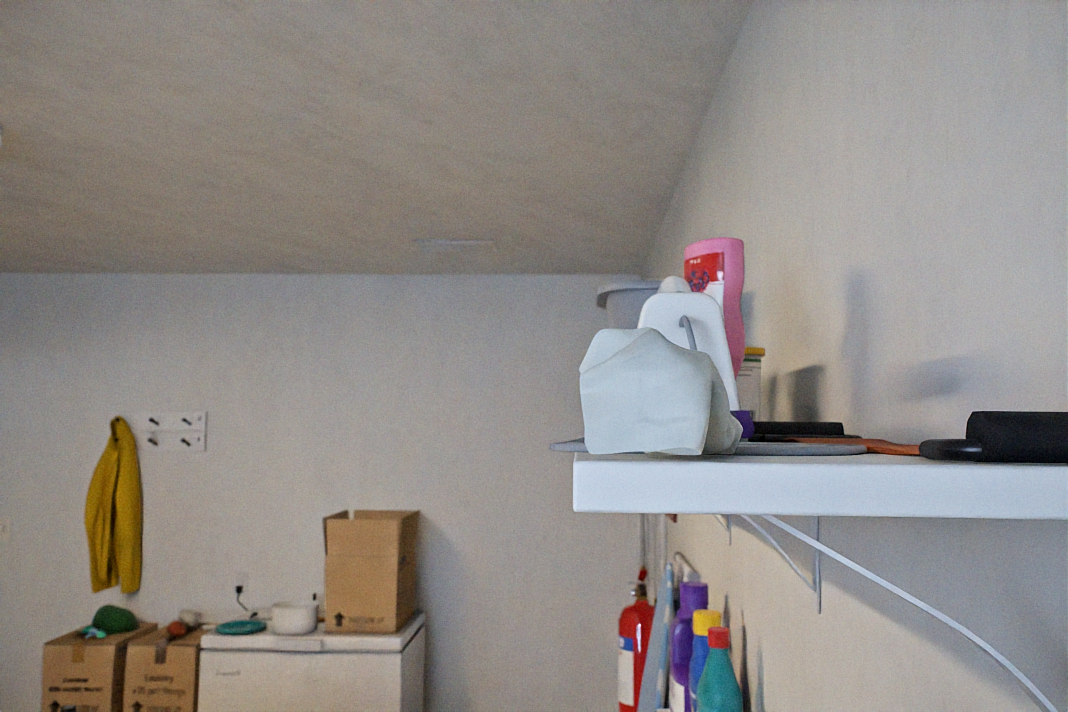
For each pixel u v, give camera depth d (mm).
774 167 1351
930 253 752
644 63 1794
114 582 4185
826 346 1063
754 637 1491
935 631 741
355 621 3595
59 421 4279
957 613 698
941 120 733
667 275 2968
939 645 733
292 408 4237
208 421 4249
